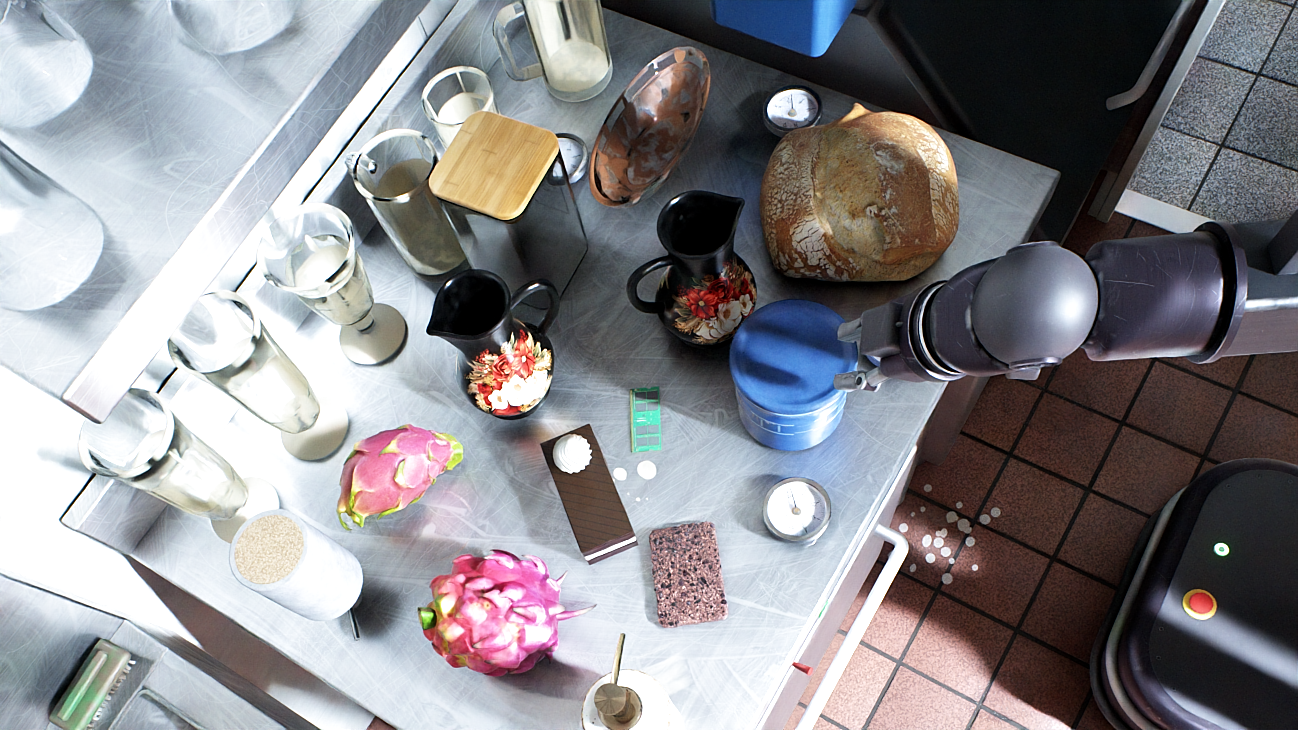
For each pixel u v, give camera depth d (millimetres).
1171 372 1800
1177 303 530
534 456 916
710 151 1000
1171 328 538
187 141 564
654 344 937
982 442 1809
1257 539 1416
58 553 896
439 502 914
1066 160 1067
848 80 1010
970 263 918
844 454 875
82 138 576
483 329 905
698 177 991
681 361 927
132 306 531
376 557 905
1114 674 1466
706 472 887
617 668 646
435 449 873
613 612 857
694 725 816
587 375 936
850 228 862
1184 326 537
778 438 854
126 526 918
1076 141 1072
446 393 951
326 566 773
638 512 884
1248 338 553
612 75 1049
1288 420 1742
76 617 909
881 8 921
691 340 893
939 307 609
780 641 829
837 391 788
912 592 1735
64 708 905
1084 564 1710
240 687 977
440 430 939
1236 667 1365
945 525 1766
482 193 823
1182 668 1374
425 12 978
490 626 762
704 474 887
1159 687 1371
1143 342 547
